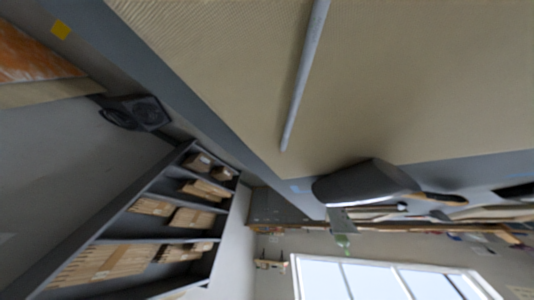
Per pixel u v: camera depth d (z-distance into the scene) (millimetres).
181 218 1020
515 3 59
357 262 1582
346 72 87
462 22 65
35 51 648
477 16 63
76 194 681
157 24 70
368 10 63
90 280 571
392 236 1578
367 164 154
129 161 934
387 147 156
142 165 999
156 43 77
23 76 608
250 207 2182
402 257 1415
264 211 1991
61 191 645
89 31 74
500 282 1107
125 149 938
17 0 544
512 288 1067
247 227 1951
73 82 752
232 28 70
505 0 59
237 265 1511
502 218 519
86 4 65
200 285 909
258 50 78
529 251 1150
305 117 121
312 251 1740
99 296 623
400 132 133
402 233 1567
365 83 93
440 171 206
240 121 128
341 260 1647
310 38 68
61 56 717
